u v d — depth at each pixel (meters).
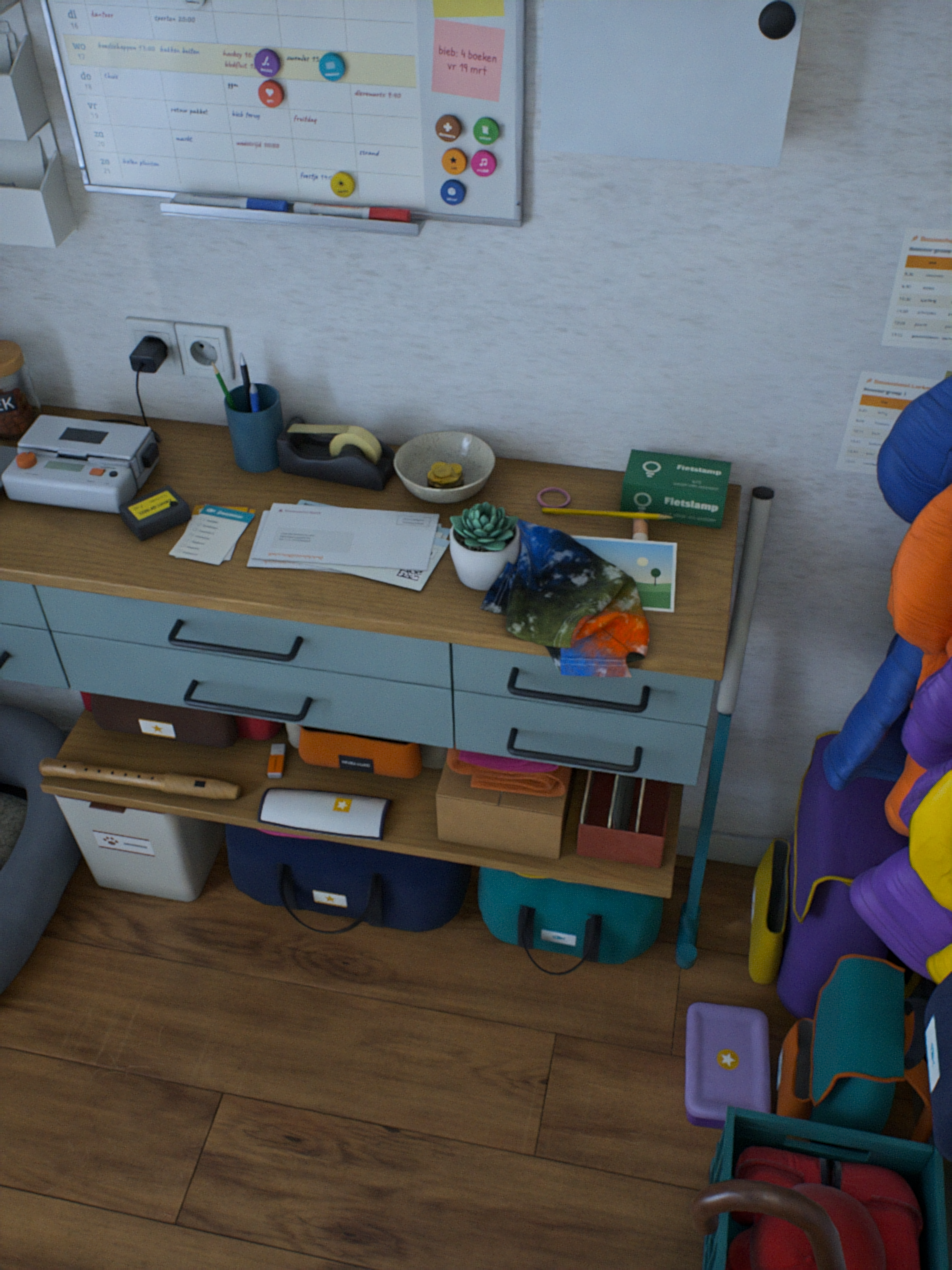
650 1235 1.750
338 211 1.460
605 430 1.638
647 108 1.266
